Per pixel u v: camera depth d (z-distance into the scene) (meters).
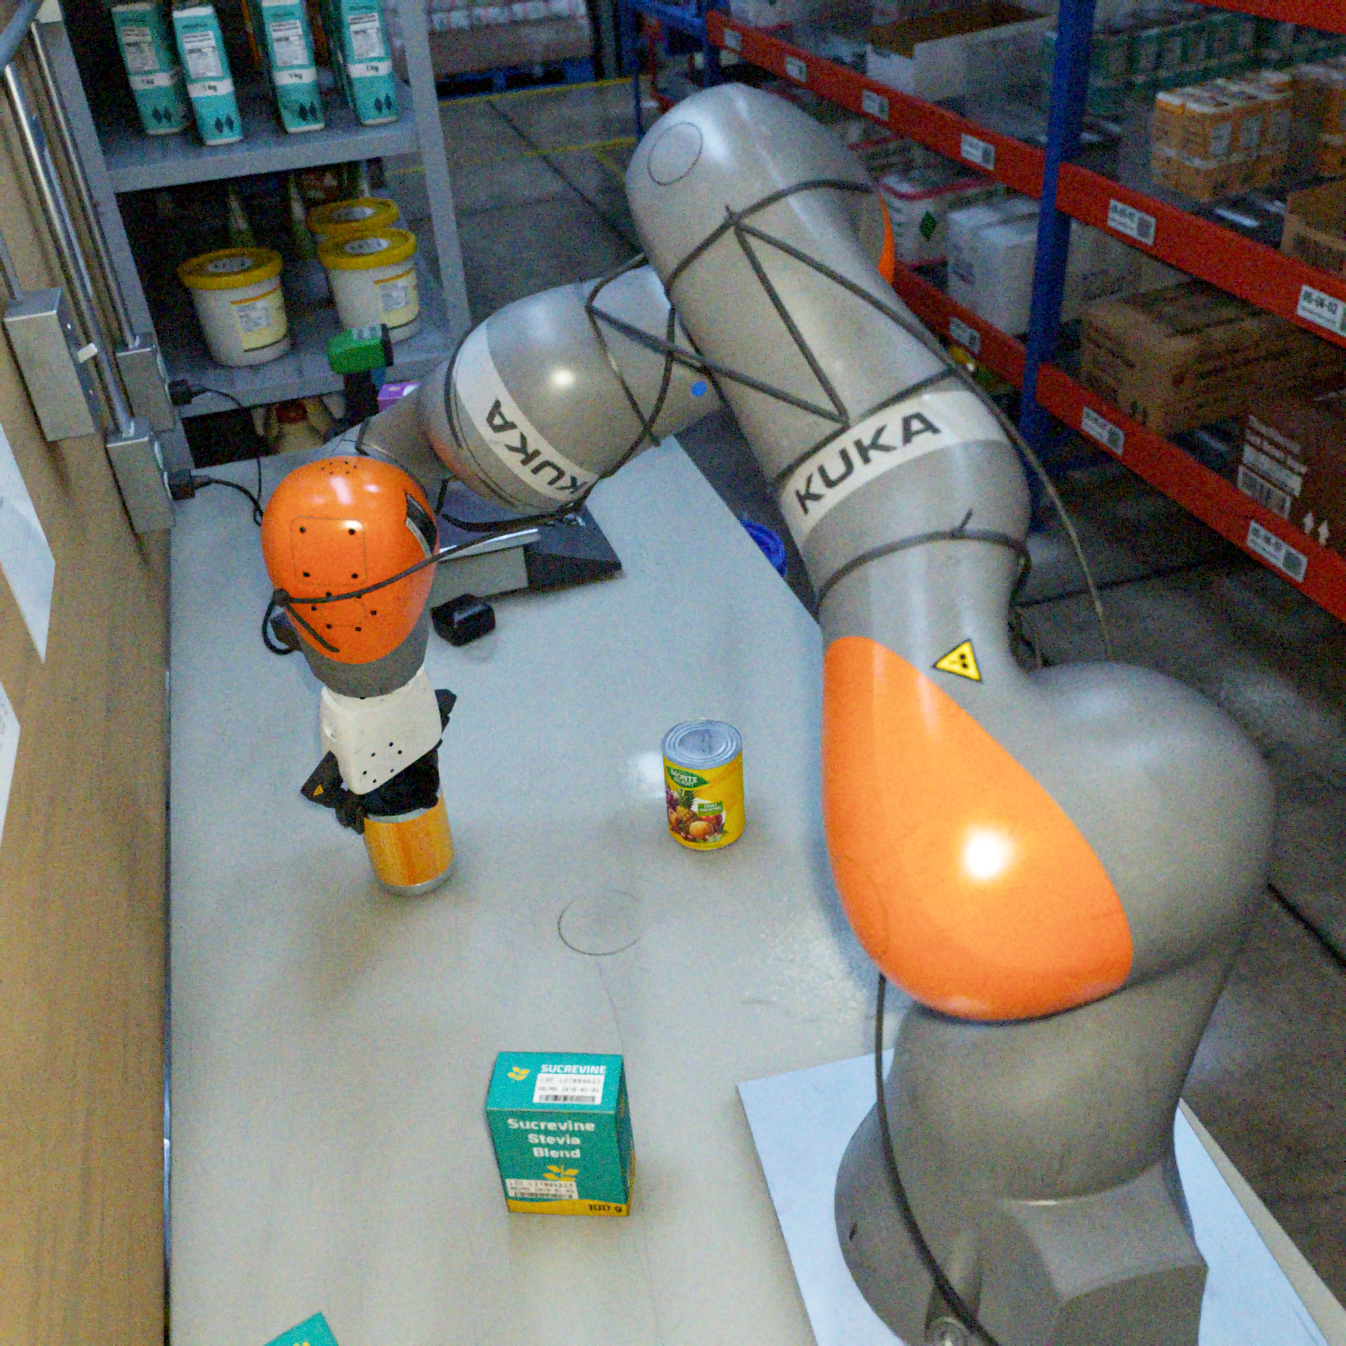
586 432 0.868
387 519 0.932
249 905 1.234
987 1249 0.783
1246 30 3.159
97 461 1.425
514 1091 0.897
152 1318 0.876
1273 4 2.187
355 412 1.934
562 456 0.875
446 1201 0.968
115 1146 0.883
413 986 1.140
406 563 0.955
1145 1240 0.732
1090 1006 0.738
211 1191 0.986
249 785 1.380
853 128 4.358
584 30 8.191
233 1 3.126
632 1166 0.963
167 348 2.204
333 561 0.930
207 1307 0.911
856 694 0.679
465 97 8.173
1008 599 0.697
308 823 1.325
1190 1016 0.724
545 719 1.445
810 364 0.711
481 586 1.632
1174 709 0.657
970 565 0.684
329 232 2.226
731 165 0.728
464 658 1.552
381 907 1.221
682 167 0.738
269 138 1.928
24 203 1.346
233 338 2.083
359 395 1.921
